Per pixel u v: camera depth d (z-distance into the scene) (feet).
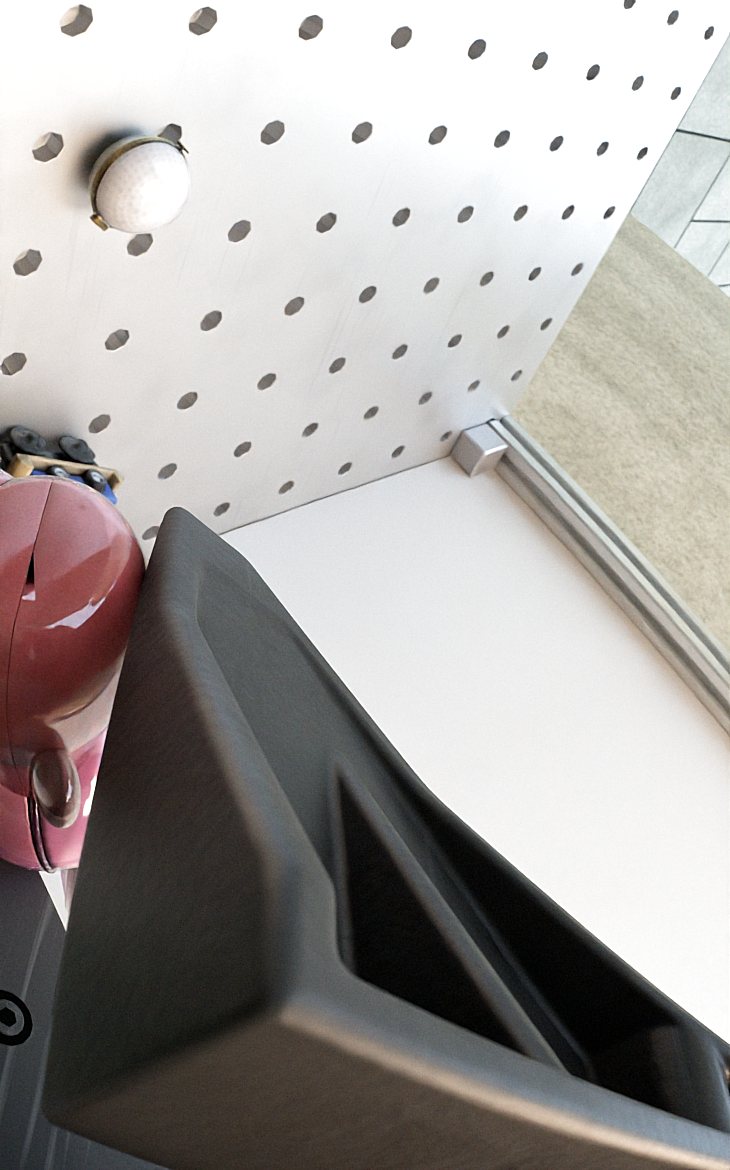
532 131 1.483
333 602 1.916
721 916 1.719
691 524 2.969
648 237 4.658
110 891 0.174
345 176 1.309
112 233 1.122
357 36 1.083
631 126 1.648
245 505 1.908
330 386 1.759
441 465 2.325
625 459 3.071
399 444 2.137
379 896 0.232
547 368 3.276
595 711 1.969
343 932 0.230
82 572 0.300
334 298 1.544
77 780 0.310
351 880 0.245
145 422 1.485
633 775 1.888
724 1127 0.223
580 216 1.820
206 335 1.412
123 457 1.519
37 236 1.044
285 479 1.930
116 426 1.444
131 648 0.271
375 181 1.359
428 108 1.286
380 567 2.025
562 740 1.885
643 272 4.269
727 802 1.928
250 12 0.953
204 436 1.625
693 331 4.022
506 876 0.291
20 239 1.030
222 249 1.279
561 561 2.249
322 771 0.286
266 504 1.961
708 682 2.094
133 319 1.278
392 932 0.218
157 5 0.869
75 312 1.192
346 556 2.012
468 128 1.380
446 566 2.097
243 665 0.296
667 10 1.386
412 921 0.215
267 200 1.253
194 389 1.501
